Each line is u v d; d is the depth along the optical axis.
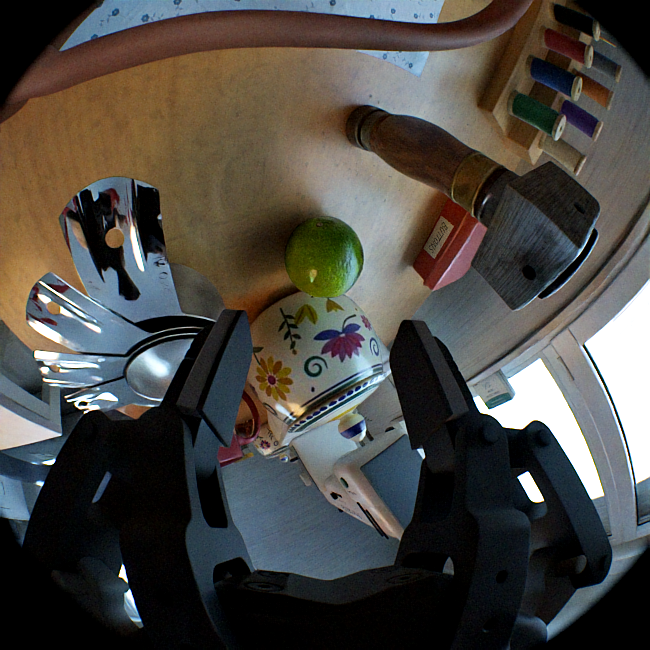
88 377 0.055
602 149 0.115
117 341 0.058
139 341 0.066
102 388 0.062
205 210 0.094
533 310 0.367
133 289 0.053
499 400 0.469
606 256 0.192
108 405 0.070
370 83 0.076
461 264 0.241
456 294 0.540
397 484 0.210
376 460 0.226
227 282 0.141
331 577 0.962
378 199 0.154
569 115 0.069
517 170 0.301
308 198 0.124
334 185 0.126
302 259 0.115
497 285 0.065
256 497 1.344
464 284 0.512
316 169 0.110
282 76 0.059
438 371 0.052
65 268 0.056
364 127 0.086
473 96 0.097
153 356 0.102
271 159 0.092
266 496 1.374
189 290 0.086
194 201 0.087
